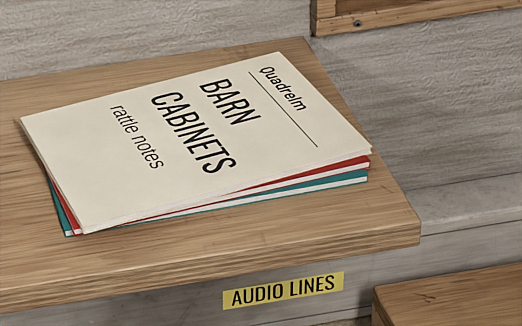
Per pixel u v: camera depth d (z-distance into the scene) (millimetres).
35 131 965
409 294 1116
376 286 1128
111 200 888
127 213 875
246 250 862
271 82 995
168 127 956
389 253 1154
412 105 1140
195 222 890
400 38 1102
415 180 1183
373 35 1097
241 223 885
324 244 869
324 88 1015
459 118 1154
